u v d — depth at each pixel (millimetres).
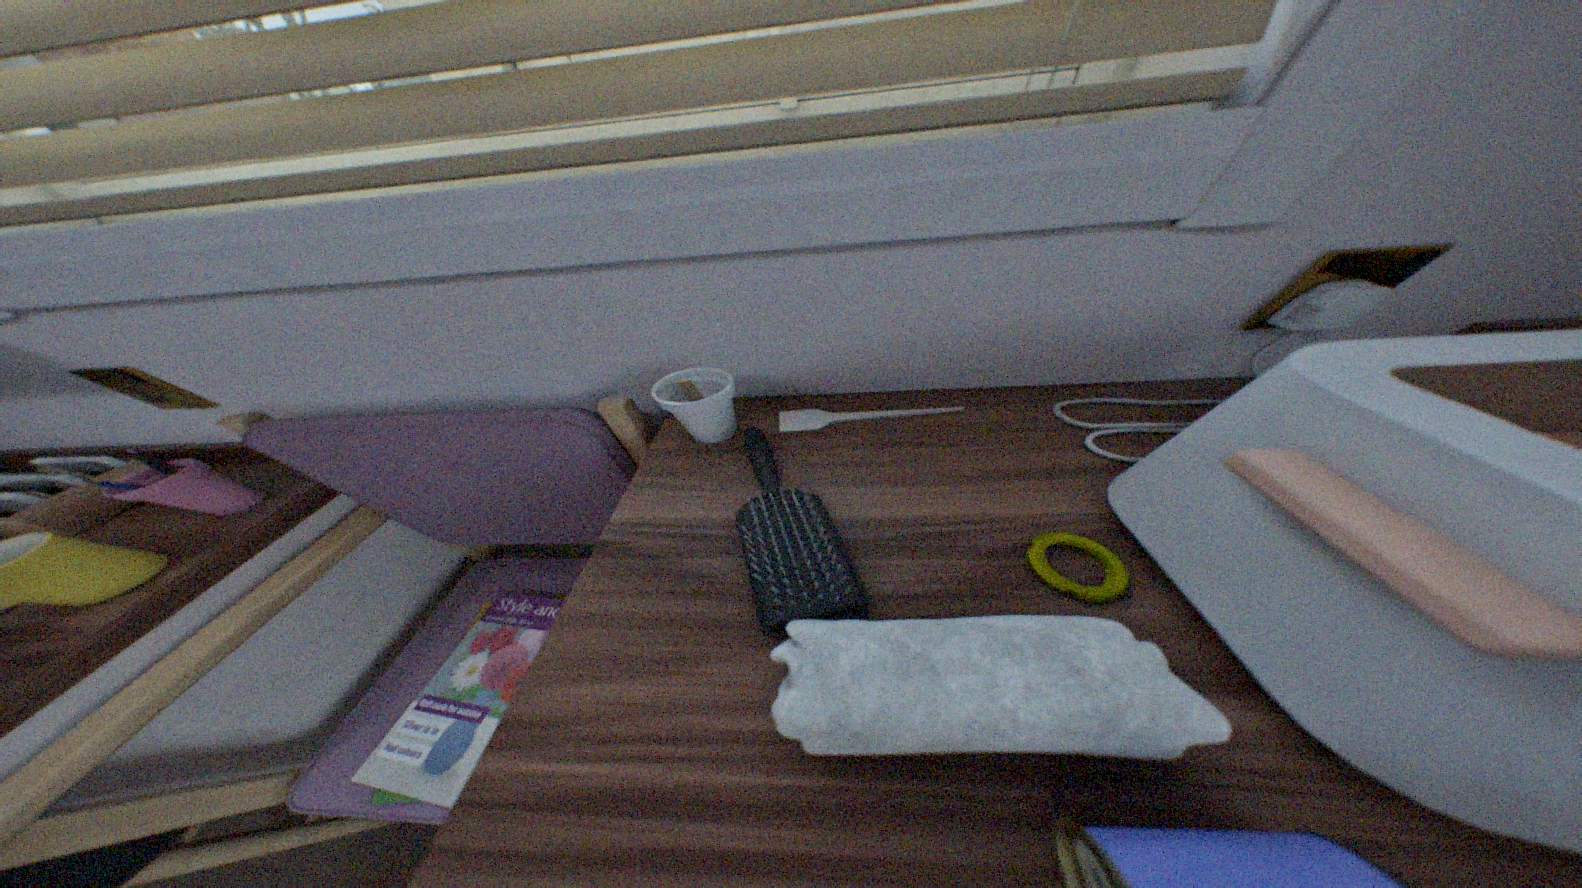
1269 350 368
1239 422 178
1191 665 191
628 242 282
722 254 289
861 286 320
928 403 405
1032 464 317
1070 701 141
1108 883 119
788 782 168
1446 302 318
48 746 351
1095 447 320
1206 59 233
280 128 248
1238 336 354
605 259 295
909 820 156
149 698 363
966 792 161
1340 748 150
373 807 429
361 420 408
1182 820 149
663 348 388
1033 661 153
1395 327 341
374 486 472
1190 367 391
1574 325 317
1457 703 118
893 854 148
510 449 405
